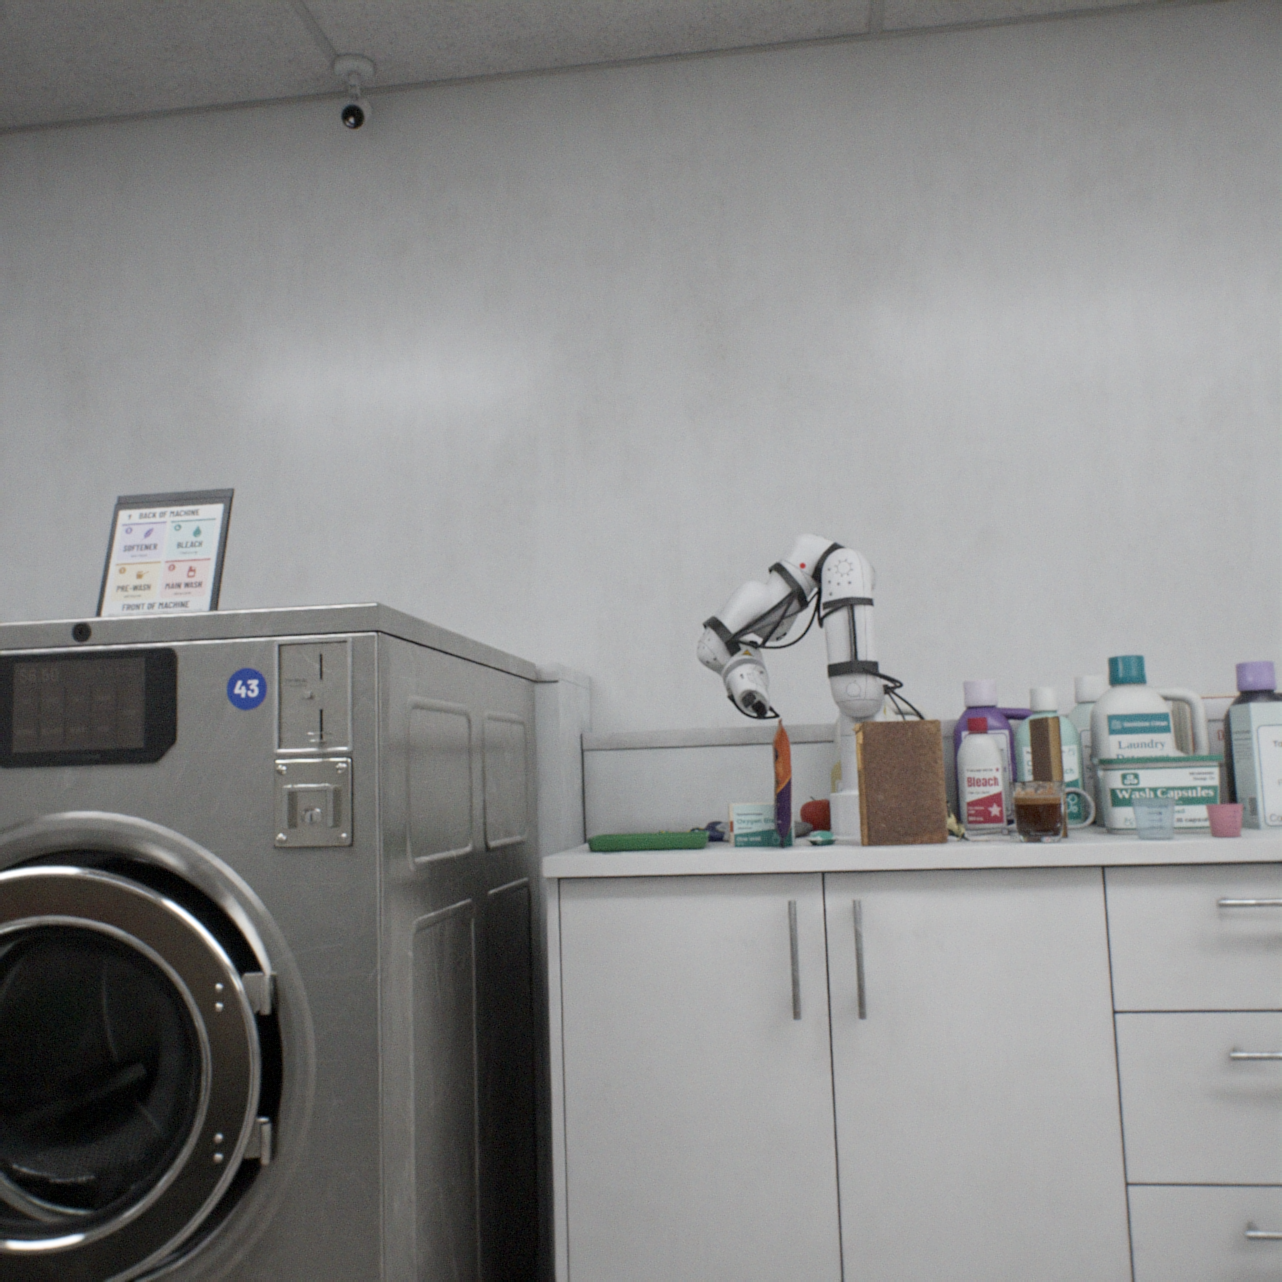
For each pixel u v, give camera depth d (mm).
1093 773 2213
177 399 2938
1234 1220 1705
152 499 1988
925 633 2647
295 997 1465
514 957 2100
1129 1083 1741
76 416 2969
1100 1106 1743
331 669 1513
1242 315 2627
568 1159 1833
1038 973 1772
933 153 2754
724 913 1841
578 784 2533
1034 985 1772
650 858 1839
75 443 2962
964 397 2688
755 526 2720
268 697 1514
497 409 2829
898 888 1811
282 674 1521
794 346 2751
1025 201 2715
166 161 3008
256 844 1496
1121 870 1772
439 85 2925
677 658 2713
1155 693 2175
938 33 2782
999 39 2762
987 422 2676
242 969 1487
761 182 2801
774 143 2806
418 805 1627
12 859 1538
